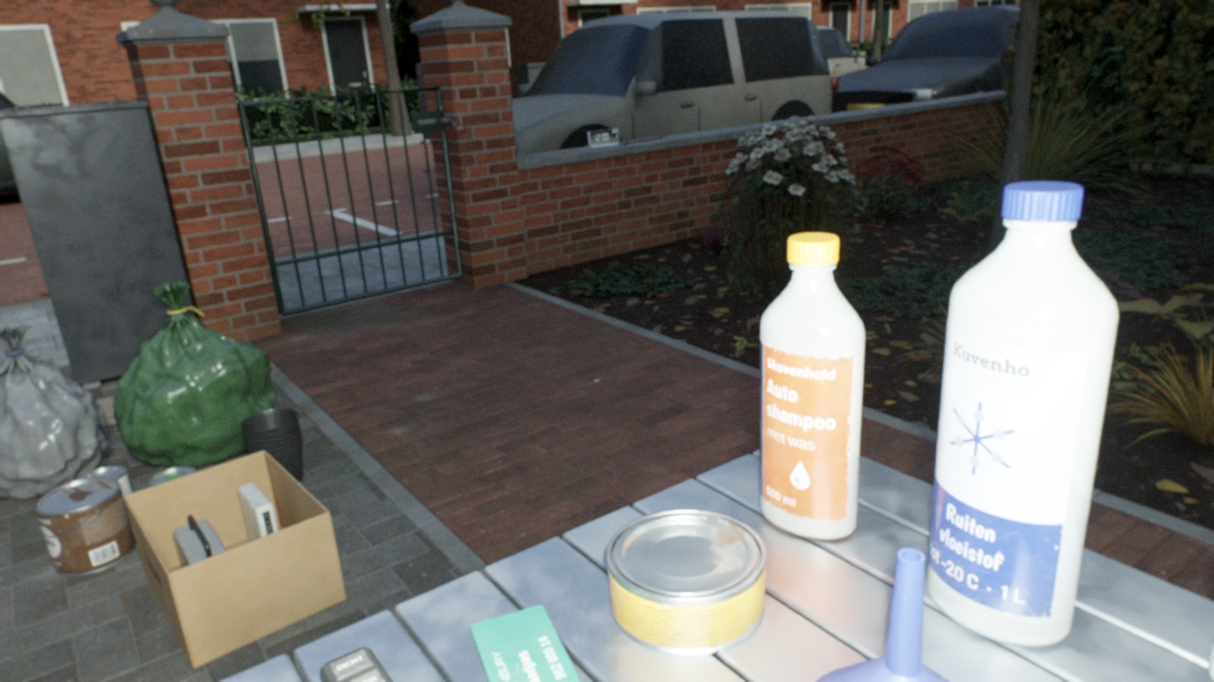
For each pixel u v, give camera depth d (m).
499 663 0.544
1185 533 1.865
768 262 3.507
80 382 3.166
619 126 6.851
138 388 2.401
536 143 6.490
